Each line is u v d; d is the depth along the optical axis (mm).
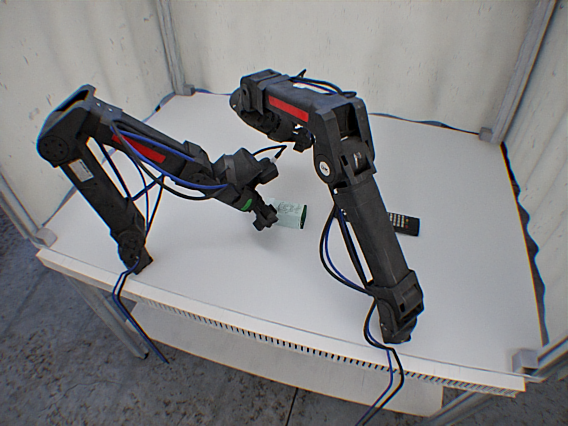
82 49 853
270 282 736
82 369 1380
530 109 901
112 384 1342
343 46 1089
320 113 480
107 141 518
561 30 723
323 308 690
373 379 1148
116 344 1476
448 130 1151
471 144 1093
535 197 828
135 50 1076
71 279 949
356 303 696
